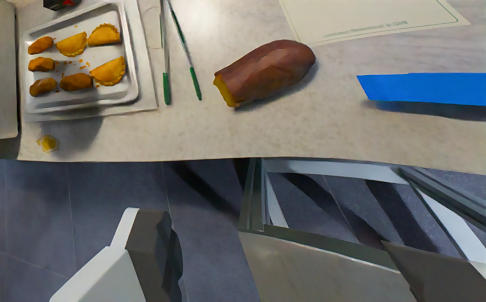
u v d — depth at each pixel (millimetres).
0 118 623
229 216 938
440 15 296
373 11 325
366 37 323
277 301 388
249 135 371
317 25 355
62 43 609
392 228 735
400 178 666
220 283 906
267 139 356
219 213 959
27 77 668
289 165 784
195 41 466
